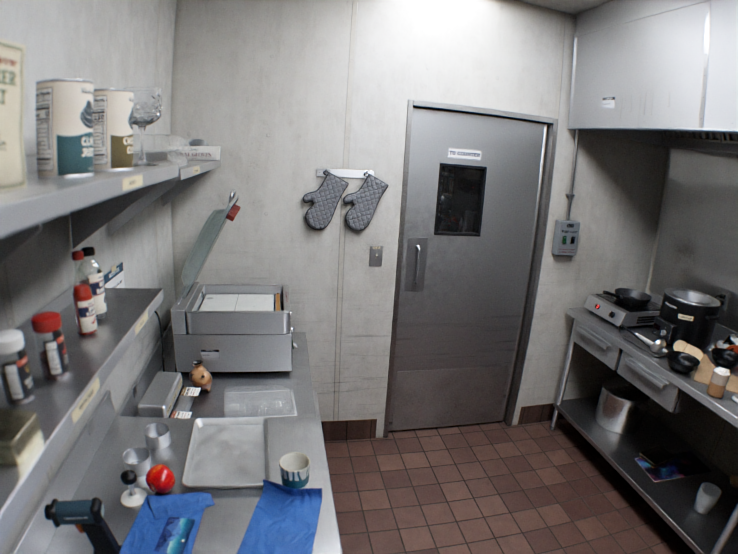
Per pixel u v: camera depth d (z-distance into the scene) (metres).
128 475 0.994
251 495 1.108
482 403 2.993
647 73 1.809
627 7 1.878
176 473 1.150
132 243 1.638
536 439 2.884
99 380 0.774
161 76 1.867
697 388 1.753
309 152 2.296
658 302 2.814
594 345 2.522
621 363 2.277
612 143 2.600
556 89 2.439
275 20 2.072
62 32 0.922
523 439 2.885
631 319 2.441
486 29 2.272
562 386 2.886
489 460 2.665
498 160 2.541
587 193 2.661
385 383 2.754
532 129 2.526
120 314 1.050
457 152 2.484
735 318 2.188
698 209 2.466
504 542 2.011
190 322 1.855
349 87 2.239
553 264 2.750
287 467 1.156
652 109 1.806
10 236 0.521
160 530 0.940
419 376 2.835
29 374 0.640
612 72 2.053
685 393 1.873
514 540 2.022
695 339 2.105
